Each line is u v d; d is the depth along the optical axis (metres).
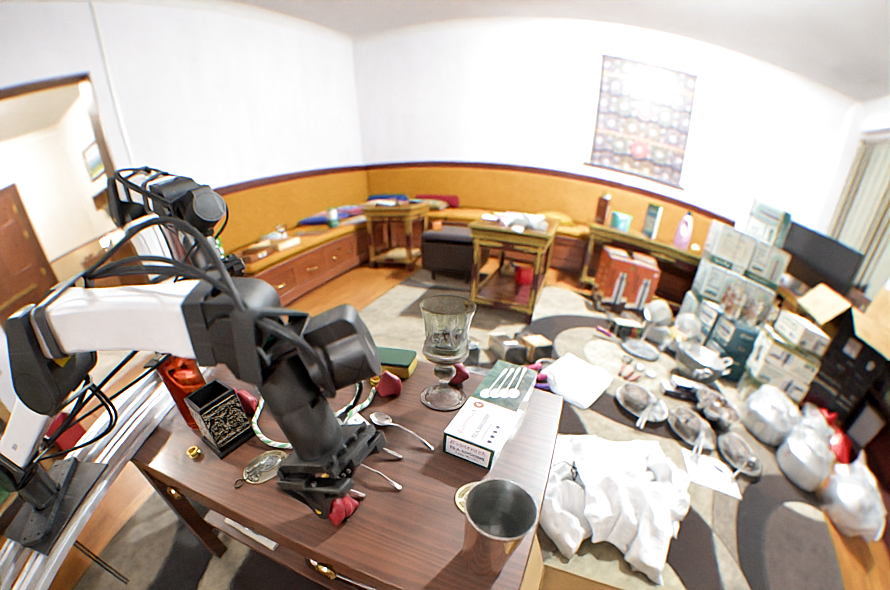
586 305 2.239
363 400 0.618
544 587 0.834
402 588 0.392
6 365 1.257
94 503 0.497
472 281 1.939
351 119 2.715
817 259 1.213
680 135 1.573
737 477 1.121
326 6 1.174
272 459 0.532
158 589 0.995
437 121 2.573
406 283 2.558
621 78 1.418
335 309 0.273
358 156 3.151
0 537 1.186
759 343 1.277
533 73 1.764
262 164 2.209
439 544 0.424
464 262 2.305
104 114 0.949
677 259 1.861
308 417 0.320
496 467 0.497
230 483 0.512
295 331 0.274
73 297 0.212
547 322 2.009
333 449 0.346
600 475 1.001
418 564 0.409
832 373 1.055
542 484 0.472
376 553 0.422
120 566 1.054
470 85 2.106
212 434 0.514
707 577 0.877
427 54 1.922
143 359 2.169
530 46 1.522
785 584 0.797
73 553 1.107
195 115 1.449
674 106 1.374
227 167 1.957
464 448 0.491
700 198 1.947
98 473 0.491
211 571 1.031
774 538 0.917
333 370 0.283
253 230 2.422
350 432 0.361
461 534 0.431
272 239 2.264
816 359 1.020
